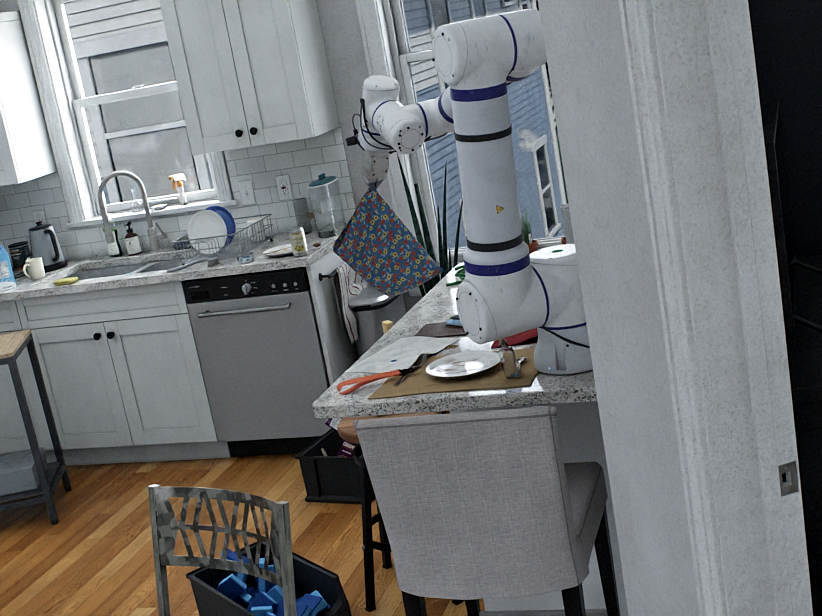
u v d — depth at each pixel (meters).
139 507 5.102
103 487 5.424
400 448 2.588
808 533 2.524
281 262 5.026
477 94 2.639
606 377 2.391
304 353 5.141
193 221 5.363
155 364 5.412
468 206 2.757
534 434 2.492
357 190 5.532
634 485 2.378
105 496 5.306
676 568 2.266
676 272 1.954
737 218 1.932
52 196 6.031
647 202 1.963
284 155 5.583
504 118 2.682
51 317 5.515
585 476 2.940
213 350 5.275
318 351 5.117
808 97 3.293
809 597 2.131
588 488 2.876
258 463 5.368
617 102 2.043
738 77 1.900
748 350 1.983
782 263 2.531
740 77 1.901
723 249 1.948
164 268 5.799
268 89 5.176
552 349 2.912
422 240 5.025
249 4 5.093
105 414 5.575
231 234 5.148
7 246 6.201
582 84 2.168
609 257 2.235
